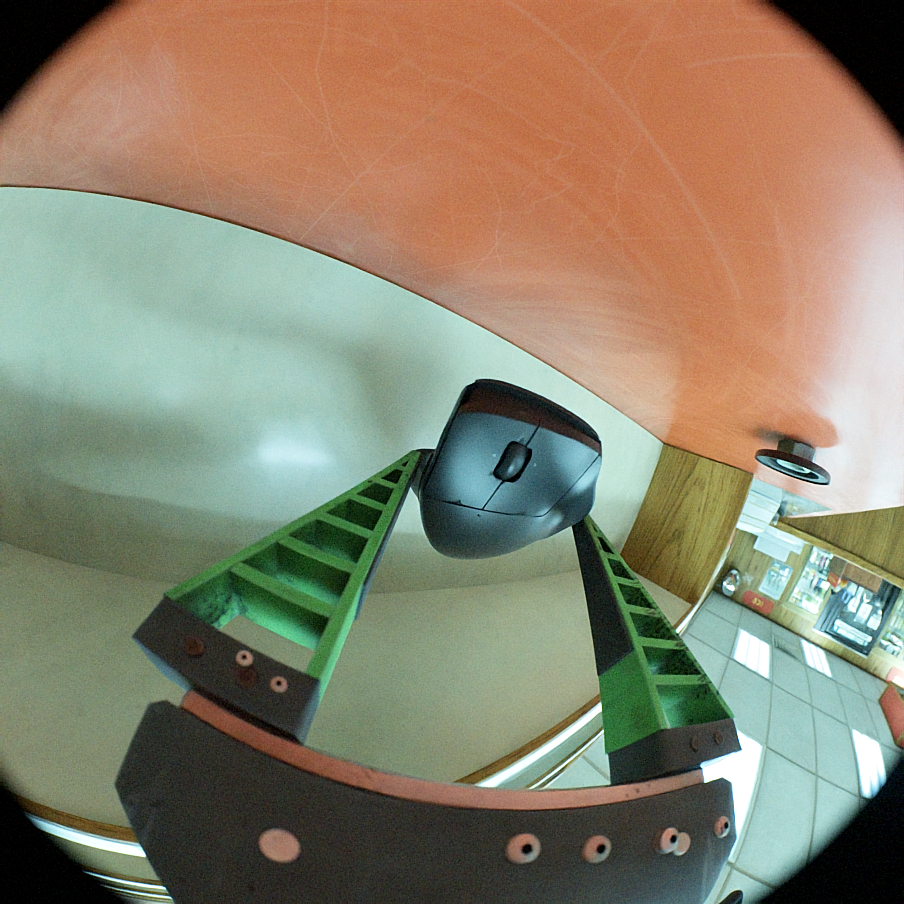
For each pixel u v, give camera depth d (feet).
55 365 0.283
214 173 0.243
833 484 0.515
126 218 0.284
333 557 0.252
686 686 0.208
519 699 0.525
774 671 5.679
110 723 0.171
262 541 0.236
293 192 0.293
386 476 0.398
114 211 0.265
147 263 0.338
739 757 2.746
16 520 0.261
